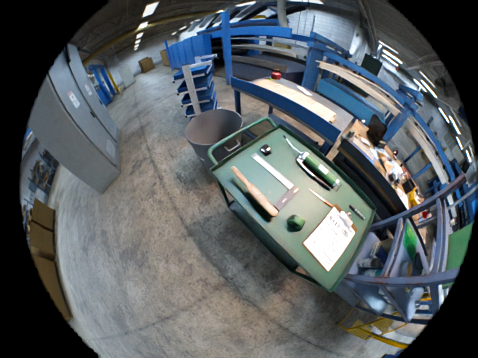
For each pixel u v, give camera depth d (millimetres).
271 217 617
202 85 1219
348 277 527
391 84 4426
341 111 1042
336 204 637
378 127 669
